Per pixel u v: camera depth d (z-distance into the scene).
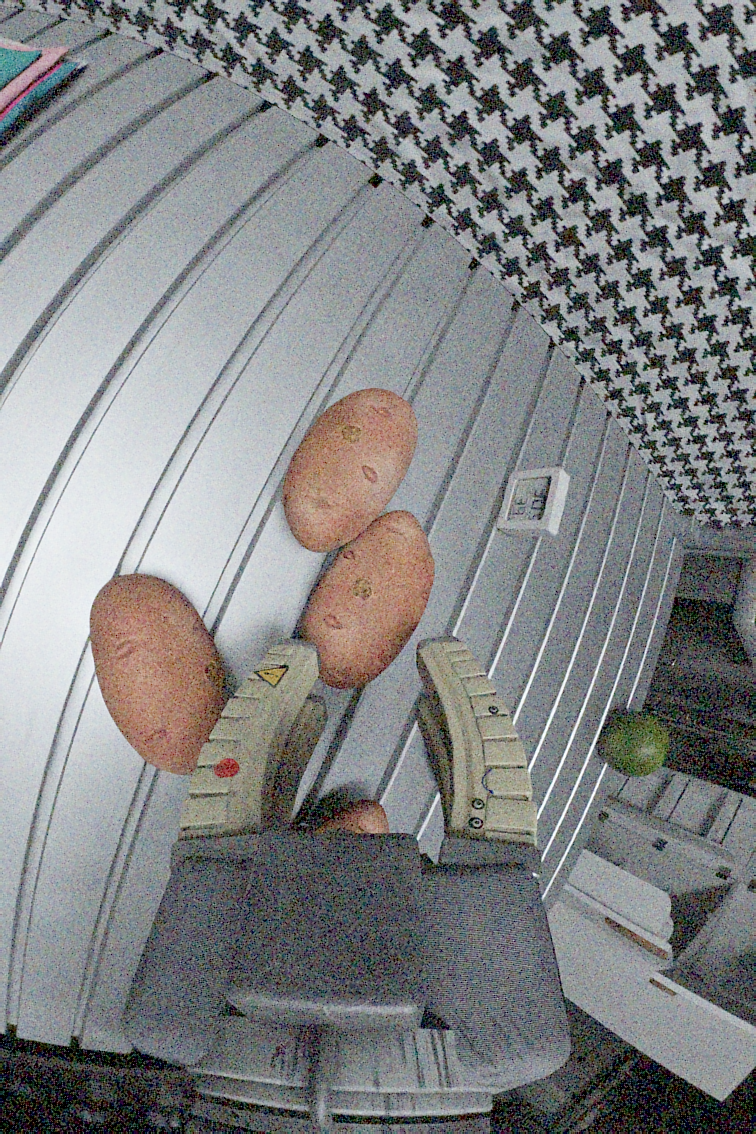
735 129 0.098
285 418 0.233
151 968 0.066
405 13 0.107
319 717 0.197
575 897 0.838
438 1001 0.062
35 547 0.186
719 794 1.275
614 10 0.068
